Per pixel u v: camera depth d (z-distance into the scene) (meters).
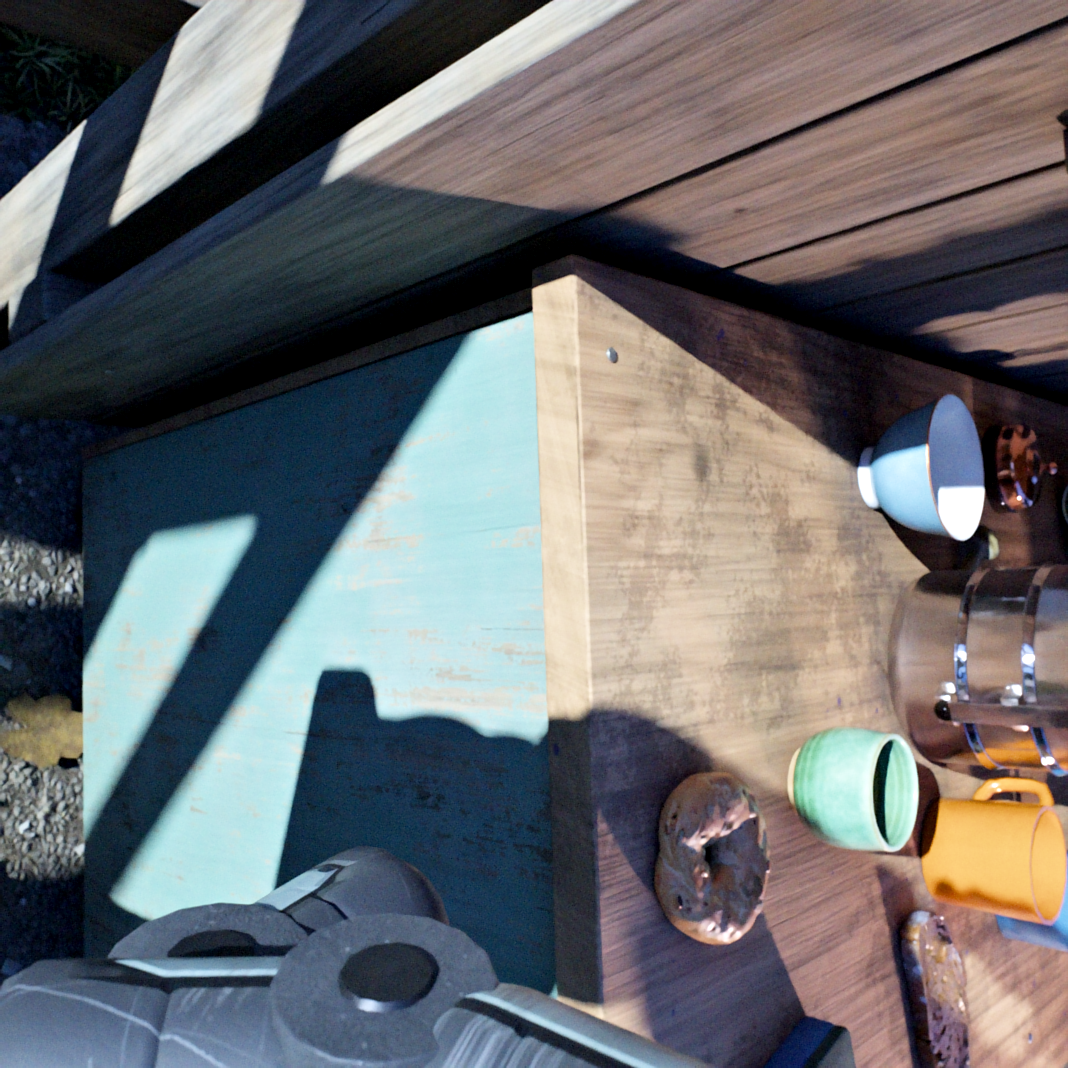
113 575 1.079
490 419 0.654
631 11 0.382
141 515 1.032
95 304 0.741
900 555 0.841
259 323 0.774
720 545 0.659
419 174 0.519
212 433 0.926
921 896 0.824
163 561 0.993
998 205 0.599
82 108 1.225
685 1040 0.597
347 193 0.538
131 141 0.714
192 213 0.722
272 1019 0.068
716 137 0.492
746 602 0.676
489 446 0.654
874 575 0.806
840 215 0.605
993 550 0.911
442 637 0.684
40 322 0.826
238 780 0.878
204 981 0.071
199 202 0.704
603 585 0.575
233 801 0.883
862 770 0.646
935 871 0.817
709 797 0.586
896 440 0.760
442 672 0.683
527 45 0.417
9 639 1.137
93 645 1.114
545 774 0.611
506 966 0.632
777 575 0.705
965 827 0.809
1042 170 0.556
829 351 0.781
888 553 0.826
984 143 0.514
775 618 0.699
